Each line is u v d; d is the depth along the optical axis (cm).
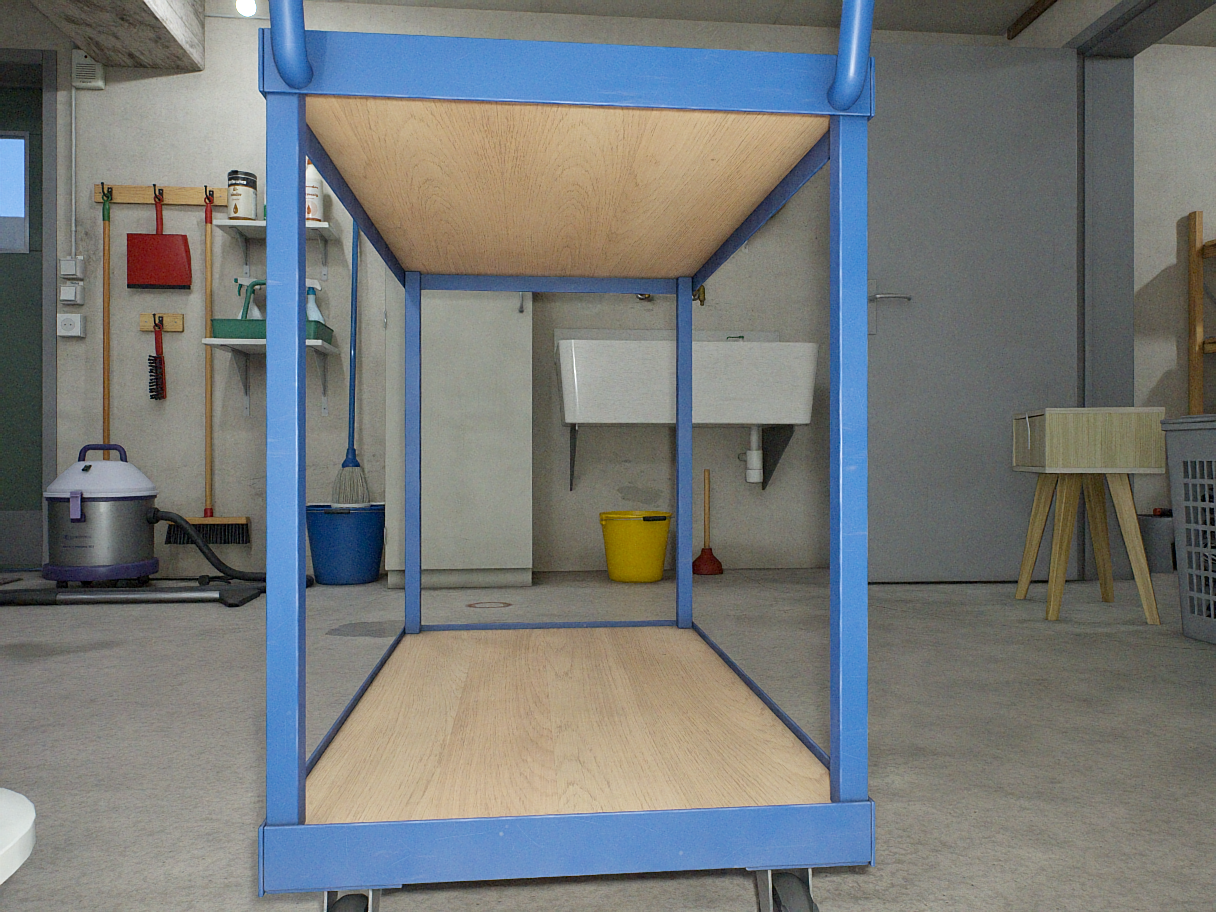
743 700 104.4
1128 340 325.8
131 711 158.2
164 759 133.2
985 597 285.1
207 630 231.6
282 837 66.6
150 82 335.8
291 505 67.1
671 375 301.4
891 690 172.2
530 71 68.5
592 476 352.7
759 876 77.6
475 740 89.7
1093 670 188.2
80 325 329.3
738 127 80.7
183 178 337.0
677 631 145.3
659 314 355.6
